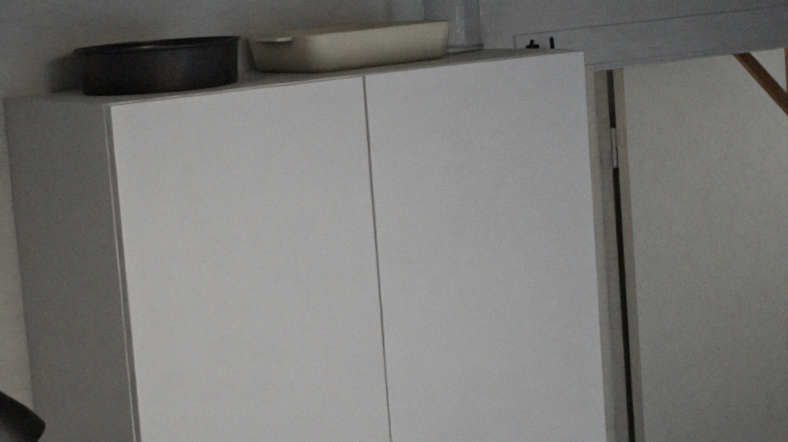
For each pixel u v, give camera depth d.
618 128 5.384
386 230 3.097
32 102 3.046
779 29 3.961
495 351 3.222
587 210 3.299
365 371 3.095
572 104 3.268
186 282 2.922
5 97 3.135
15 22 3.135
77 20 3.189
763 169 5.612
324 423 3.063
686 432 5.539
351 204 3.060
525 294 3.245
